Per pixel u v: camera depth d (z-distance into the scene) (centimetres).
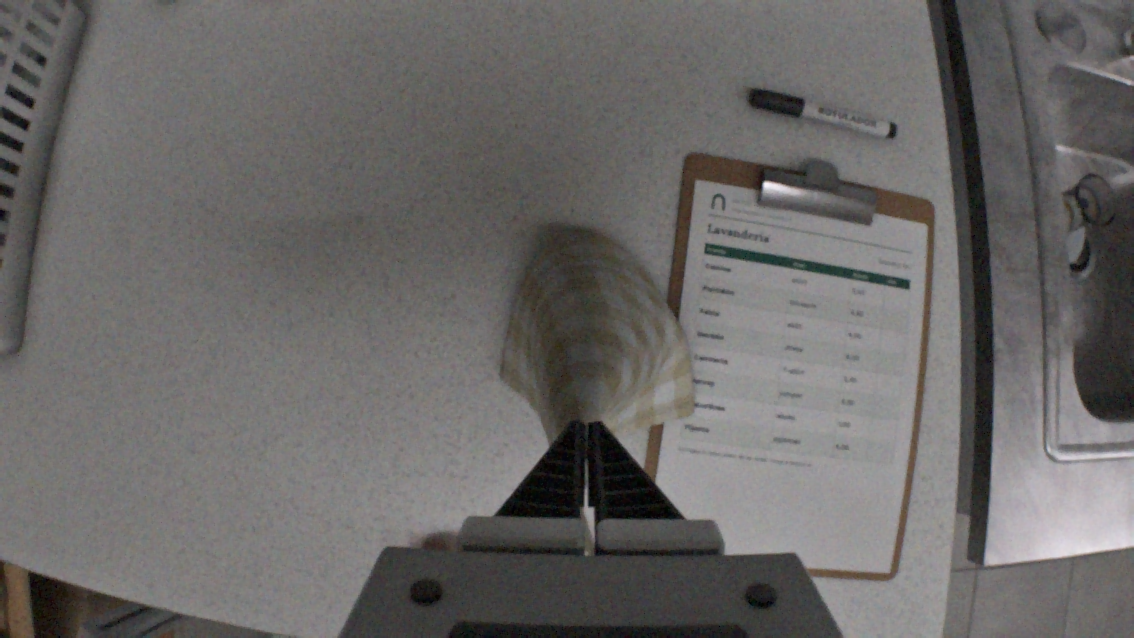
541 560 12.5
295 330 49.6
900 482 47.4
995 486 47.7
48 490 48.3
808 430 48.0
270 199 50.8
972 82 51.4
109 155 51.6
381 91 51.6
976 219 51.9
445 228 50.3
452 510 48.1
